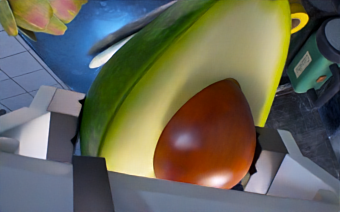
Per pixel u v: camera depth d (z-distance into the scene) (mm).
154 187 79
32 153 109
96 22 525
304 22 613
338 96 943
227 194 83
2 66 2139
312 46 683
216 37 109
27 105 2633
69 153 117
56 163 79
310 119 880
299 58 736
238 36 114
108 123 98
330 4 617
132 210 72
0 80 2265
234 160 110
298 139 866
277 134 130
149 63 98
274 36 126
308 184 113
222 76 118
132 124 103
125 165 108
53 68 604
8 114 102
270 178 125
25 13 339
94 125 102
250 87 130
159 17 113
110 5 499
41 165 77
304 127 875
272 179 125
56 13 351
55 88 121
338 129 1009
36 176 73
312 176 112
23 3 332
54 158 118
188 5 106
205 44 107
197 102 112
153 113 106
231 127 110
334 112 998
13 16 333
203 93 114
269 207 81
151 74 99
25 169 74
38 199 68
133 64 101
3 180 70
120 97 97
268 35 124
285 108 899
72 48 567
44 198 69
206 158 108
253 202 82
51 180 73
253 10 114
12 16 333
